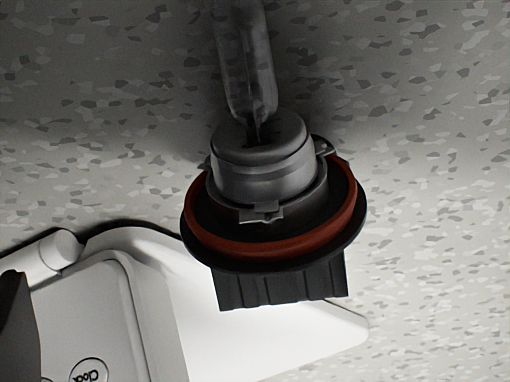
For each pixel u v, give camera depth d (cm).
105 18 20.2
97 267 25.7
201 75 21.8
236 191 20.7
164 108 22.6
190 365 32.4
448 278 30.1
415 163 25.1
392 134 24.1
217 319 29.9
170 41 20.9
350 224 21.2
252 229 20.8
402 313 31.7
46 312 26.4
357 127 23.7
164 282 26.4
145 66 21.5
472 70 22.3
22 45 20.7
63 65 21.2
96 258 26.0
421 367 35.2
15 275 16.9
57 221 26.1
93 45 20.8
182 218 22.0
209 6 20.1
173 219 26.4
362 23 20.9
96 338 25.5
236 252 20.6
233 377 33.5
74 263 26.5
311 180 20.9
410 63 22.0
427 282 30.2
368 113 23.3
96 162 24.1
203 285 28.1
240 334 30.9
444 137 24.3
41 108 22.3
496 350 34.5
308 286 21.5
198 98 22.4
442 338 33.4
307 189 20.9
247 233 20.9
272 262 20.7
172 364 25.4
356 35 21.1
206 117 23.0
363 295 30.6
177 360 25.7
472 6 20.7
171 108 22.7
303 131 20.7
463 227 27.8
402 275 29.7
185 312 29.3
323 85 22.4
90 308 25.7
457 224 27.6
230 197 20.8
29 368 16.7
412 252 28.7
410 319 32.1
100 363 25.3
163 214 26.1
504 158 25.2
